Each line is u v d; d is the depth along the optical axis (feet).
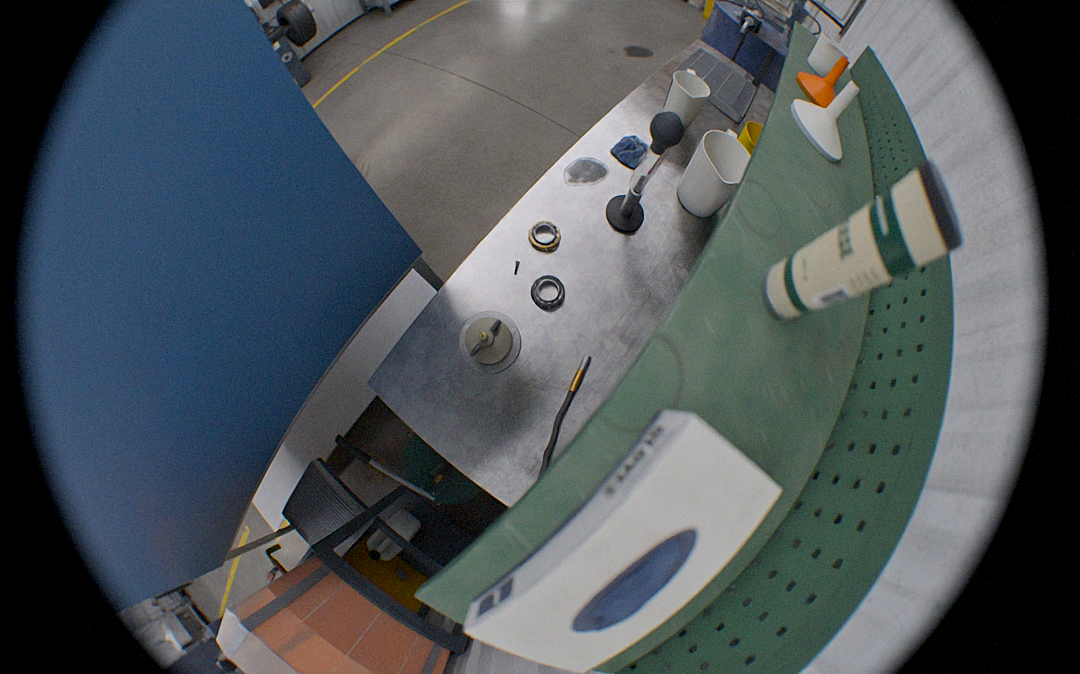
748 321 0.860
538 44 6.731
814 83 1.040
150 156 0.314
